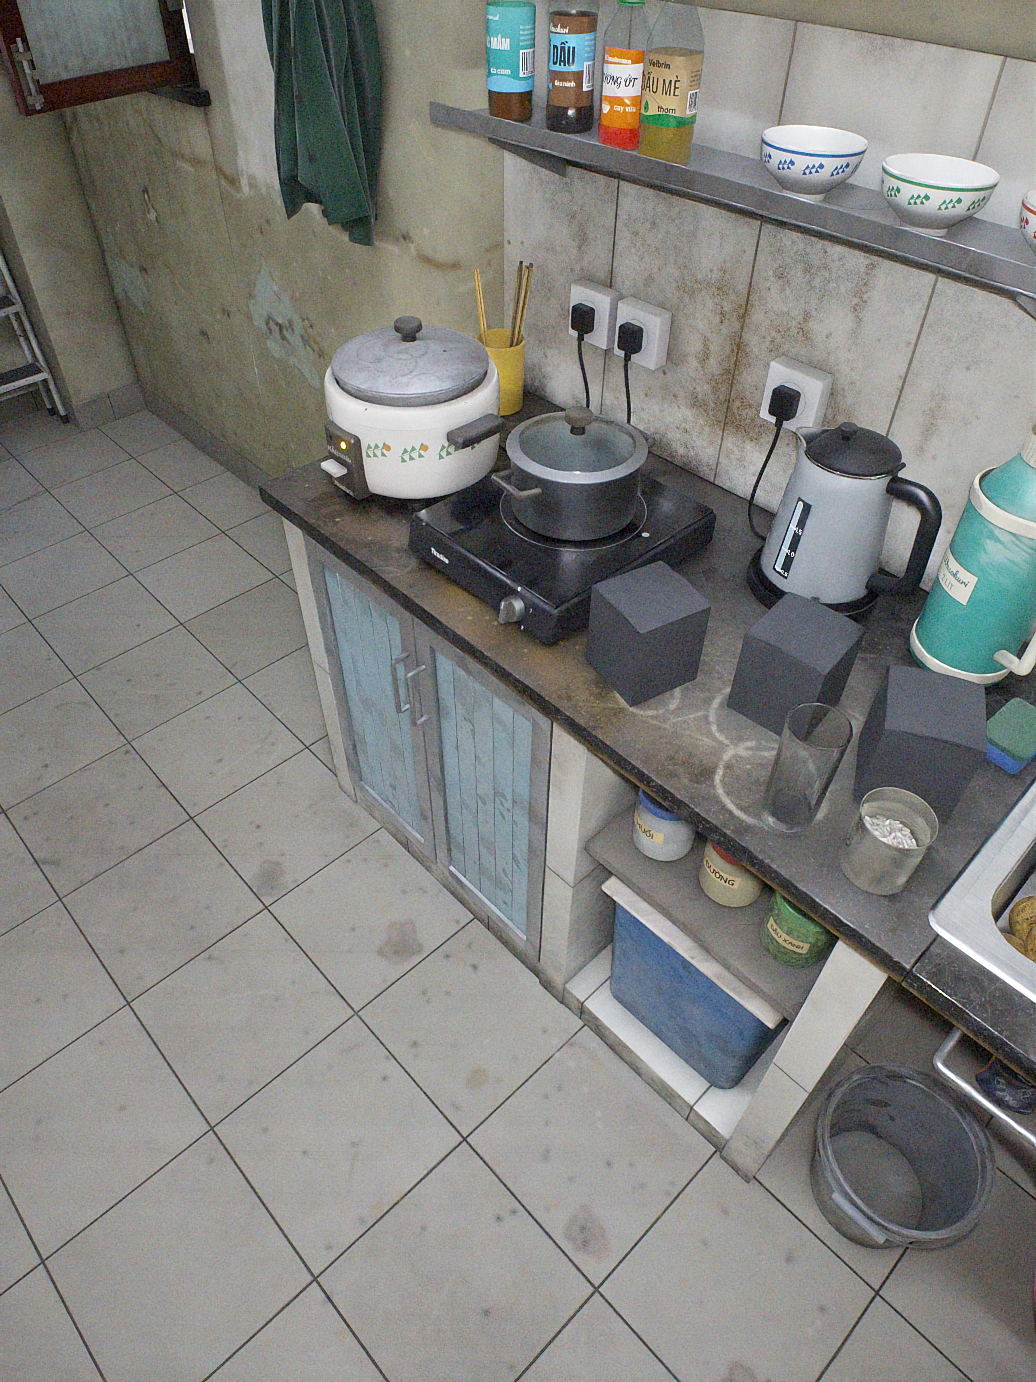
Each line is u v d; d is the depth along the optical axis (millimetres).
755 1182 1414
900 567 1237
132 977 1657
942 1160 1349
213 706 2163
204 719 2132
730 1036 1305
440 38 1379
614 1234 1360
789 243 1120
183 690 2201
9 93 2435
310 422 2347
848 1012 978
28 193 2606
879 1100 1396
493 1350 1249
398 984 1655
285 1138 1456
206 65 1887
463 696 1314
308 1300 1291
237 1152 1439
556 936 1484
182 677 2234
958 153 926
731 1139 1371
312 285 2012
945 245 820
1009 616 1001
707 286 1242
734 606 1198
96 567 2556
